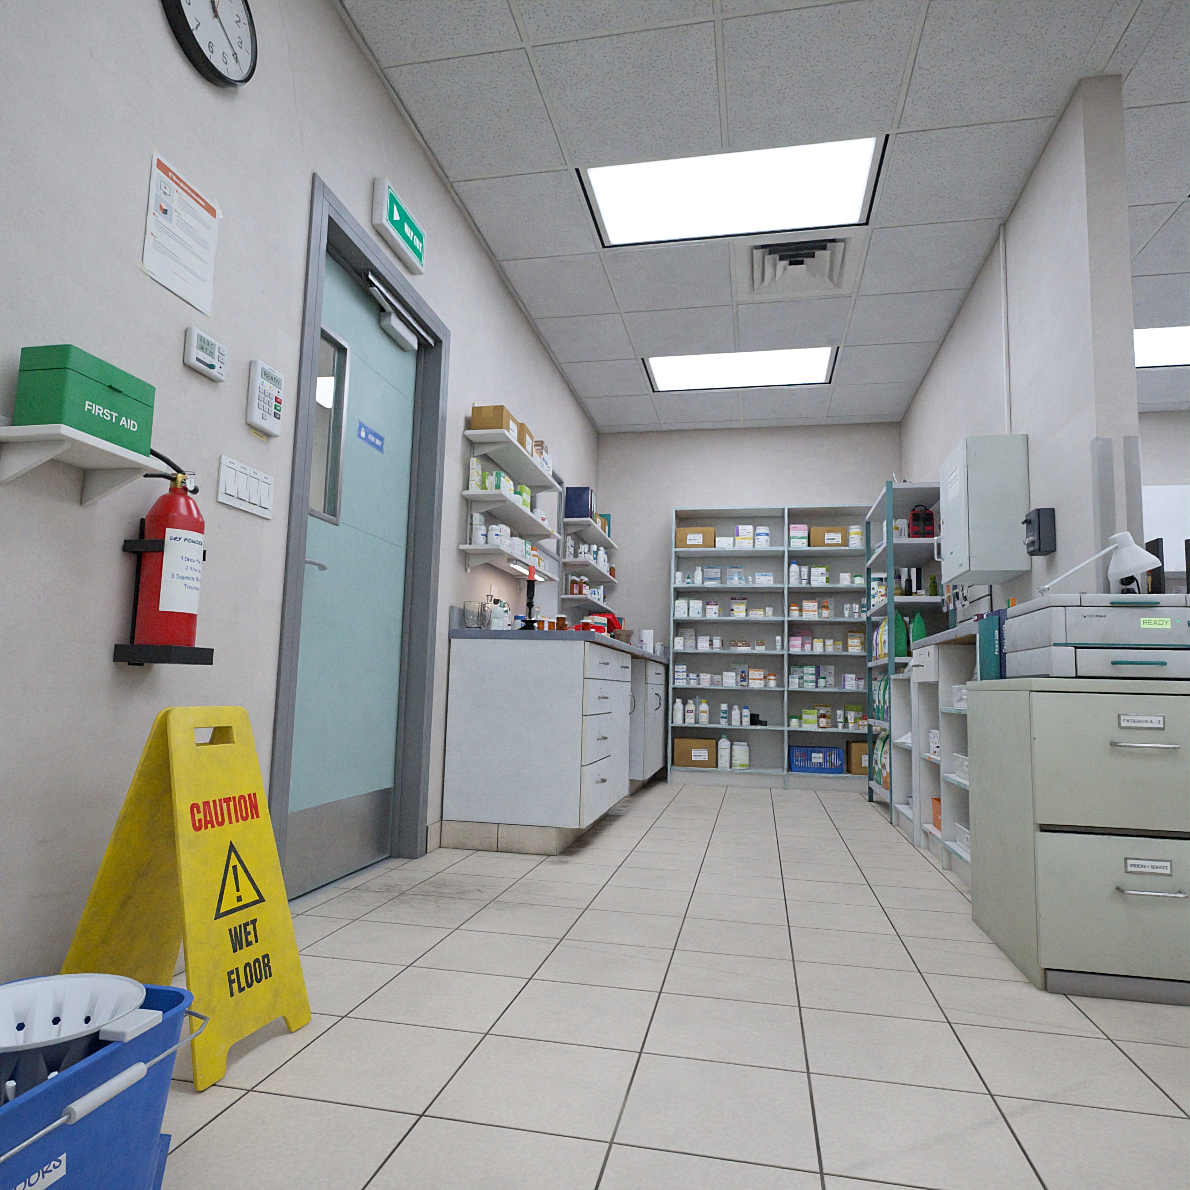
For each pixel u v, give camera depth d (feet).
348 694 8.873
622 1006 5.457
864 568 19.192
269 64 6.888
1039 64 8.407
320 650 8.301
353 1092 4.217
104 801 5.184
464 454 11.492
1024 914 6.287
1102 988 5.848
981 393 12.401
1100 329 8.275
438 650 10.591
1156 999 5.772
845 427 19.715
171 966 5.338
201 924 4.452
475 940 6.783
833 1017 5.371
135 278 5.421
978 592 12.288
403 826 9.938
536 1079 4.409
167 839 4.987
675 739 18.773
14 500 4.547
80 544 4.991
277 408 6.867
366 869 9.203
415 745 10.026
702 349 15.635
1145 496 17.202
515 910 7.726
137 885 4.852
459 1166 3.594
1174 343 14.909
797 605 18.586
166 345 5.707
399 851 9.912
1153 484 18.168
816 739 18.974
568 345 15.617
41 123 4.706
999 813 6.948
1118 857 5.910
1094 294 8.326
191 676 5.975
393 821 9.927
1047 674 6.286
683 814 14.014
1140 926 5.832
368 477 9.304
